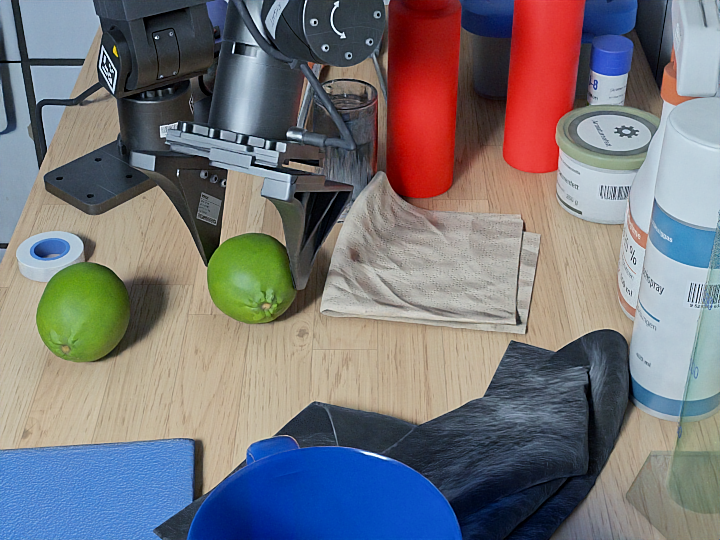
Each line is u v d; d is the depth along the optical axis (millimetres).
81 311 818
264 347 871
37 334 883
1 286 929
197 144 798
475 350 868
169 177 824
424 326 889
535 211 1010
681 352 777
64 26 1381
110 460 765
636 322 800
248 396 829
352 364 856
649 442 793
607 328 887
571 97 1027
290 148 807
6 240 1547
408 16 937
